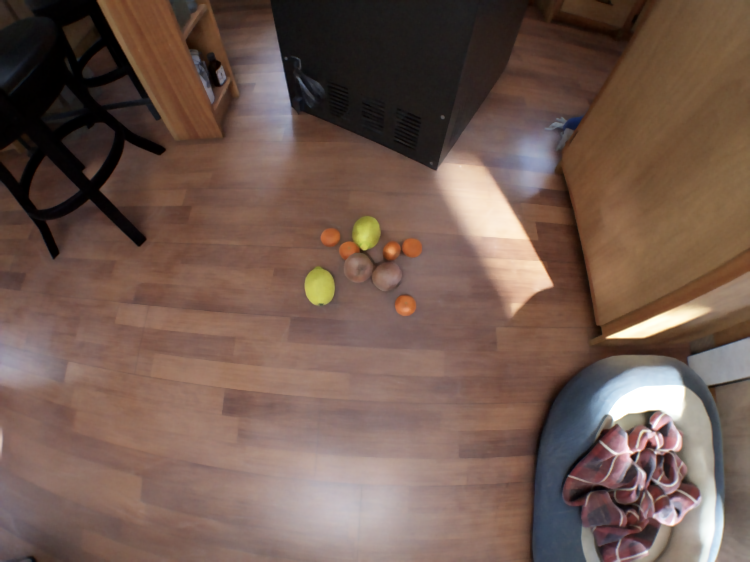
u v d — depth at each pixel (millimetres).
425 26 663
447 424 776
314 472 734
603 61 1365
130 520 664
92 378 804
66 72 622
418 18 654
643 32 535
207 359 834
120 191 1045
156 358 832
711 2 337
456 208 1004
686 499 541
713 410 613
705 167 437
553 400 789
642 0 1192
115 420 764
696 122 444
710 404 619
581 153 853
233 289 908
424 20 652
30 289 904
